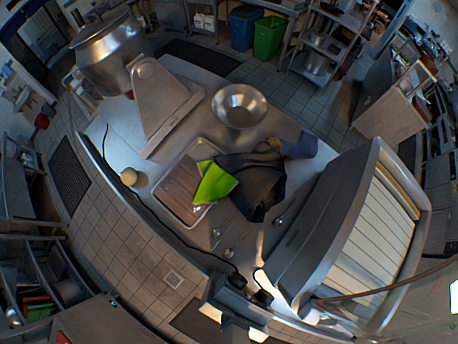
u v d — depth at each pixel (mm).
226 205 575
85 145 574
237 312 273
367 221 311
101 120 675
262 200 553
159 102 489
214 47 2025
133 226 1362
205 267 509
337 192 375
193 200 528
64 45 2695
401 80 770
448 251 504
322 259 254
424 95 1756
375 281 264
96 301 797
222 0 1429
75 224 1323
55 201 1378
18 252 594
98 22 220
